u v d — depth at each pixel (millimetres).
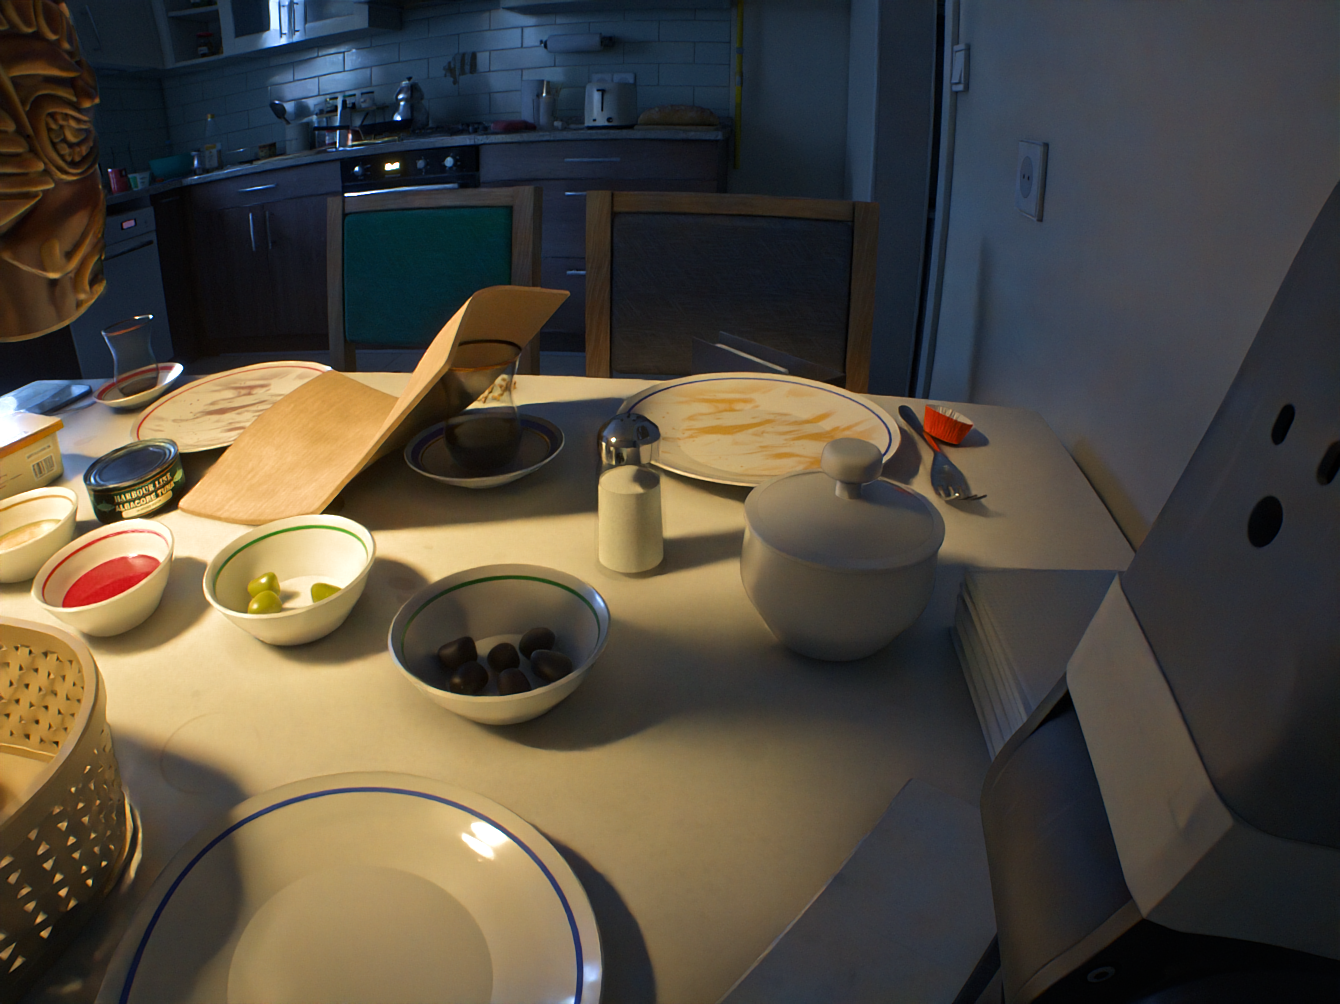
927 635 395
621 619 405
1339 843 70
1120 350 577
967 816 273
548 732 333
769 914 254
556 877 248
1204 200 416
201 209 2891
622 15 2896
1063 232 701
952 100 1122
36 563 400
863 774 313
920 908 238
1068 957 94
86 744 208
